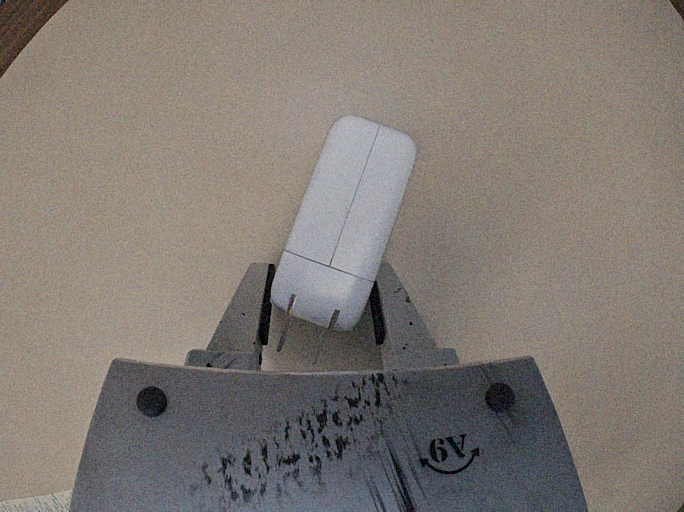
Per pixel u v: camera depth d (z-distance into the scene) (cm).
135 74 15.9
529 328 16.1
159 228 15.8
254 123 16.0
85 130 15.8
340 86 16.1
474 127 16.2
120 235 15.8
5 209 15.6
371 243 9.4
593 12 16.7
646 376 16.2
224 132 16.0
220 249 15.9
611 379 16.2
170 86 16.0
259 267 11.9
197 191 15.9
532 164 16.3
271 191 16.0
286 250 10.6
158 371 5.7
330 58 16.2
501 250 16.1
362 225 9.4
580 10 16.7
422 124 16.2
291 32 16.1
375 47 16.2
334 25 16.2
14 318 15.5
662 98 16.7
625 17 16.8
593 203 16.3
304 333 15.9
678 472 16.2
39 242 15.6
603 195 16.3
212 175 15.9
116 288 15.7
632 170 16.4
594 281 16.2
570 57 16.5
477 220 16.1
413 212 16.1
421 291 16.0
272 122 16.0
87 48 15.9
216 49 16.1
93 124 15.8
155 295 15.8
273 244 15.9
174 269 15.8
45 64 15.8
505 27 16.4
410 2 16.3
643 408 16.2
